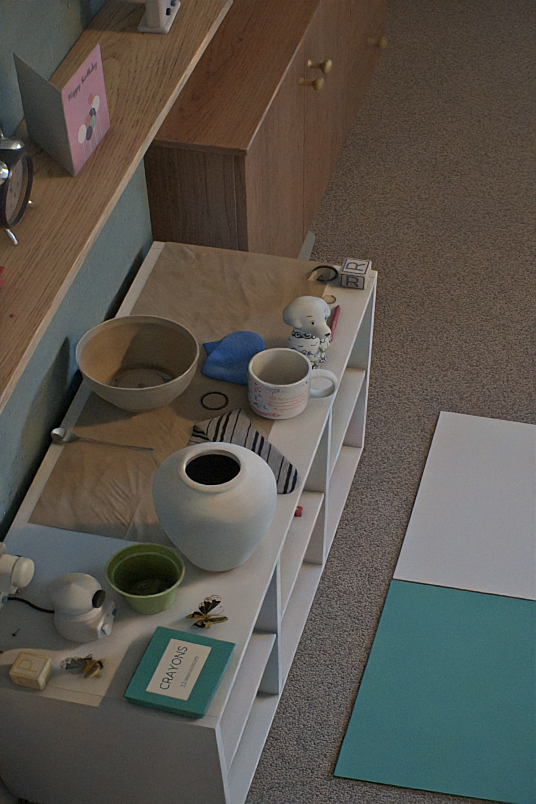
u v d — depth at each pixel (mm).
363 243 3214
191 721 1789
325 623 2567
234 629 1880
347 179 3359
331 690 2476
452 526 2699
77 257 1550
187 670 1808
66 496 2024
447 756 2382
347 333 2226
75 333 2137
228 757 2038
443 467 2792
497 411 2890
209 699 1781
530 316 3063
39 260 1547
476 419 2870
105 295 2239
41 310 1498
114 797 2159
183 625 1884
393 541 2684
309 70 2633
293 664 2511
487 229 3243
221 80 2380
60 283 1524
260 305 2266
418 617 2568
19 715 1903
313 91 2721
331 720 2437
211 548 1818
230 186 2355
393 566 2647
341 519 2718
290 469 2049
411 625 2557
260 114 2317
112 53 1801
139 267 2388
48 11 1701
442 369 2965
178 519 1772
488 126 3492
